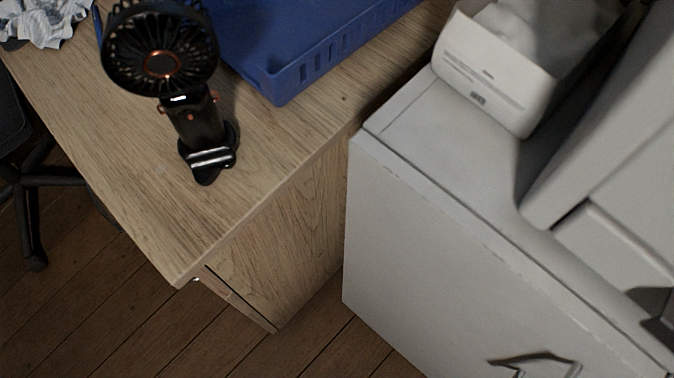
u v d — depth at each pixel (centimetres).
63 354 104.1
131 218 44.2
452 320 50.0
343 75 52.7
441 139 35.4
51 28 55.0
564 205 26.5
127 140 48.7
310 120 49.6
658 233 21.5
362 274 66.8
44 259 116.5
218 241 43.2
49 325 107.6
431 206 33.2
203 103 39.5
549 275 30.2
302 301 103.6
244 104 50.8
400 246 44.9
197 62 34.2
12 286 112.7
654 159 18.7
